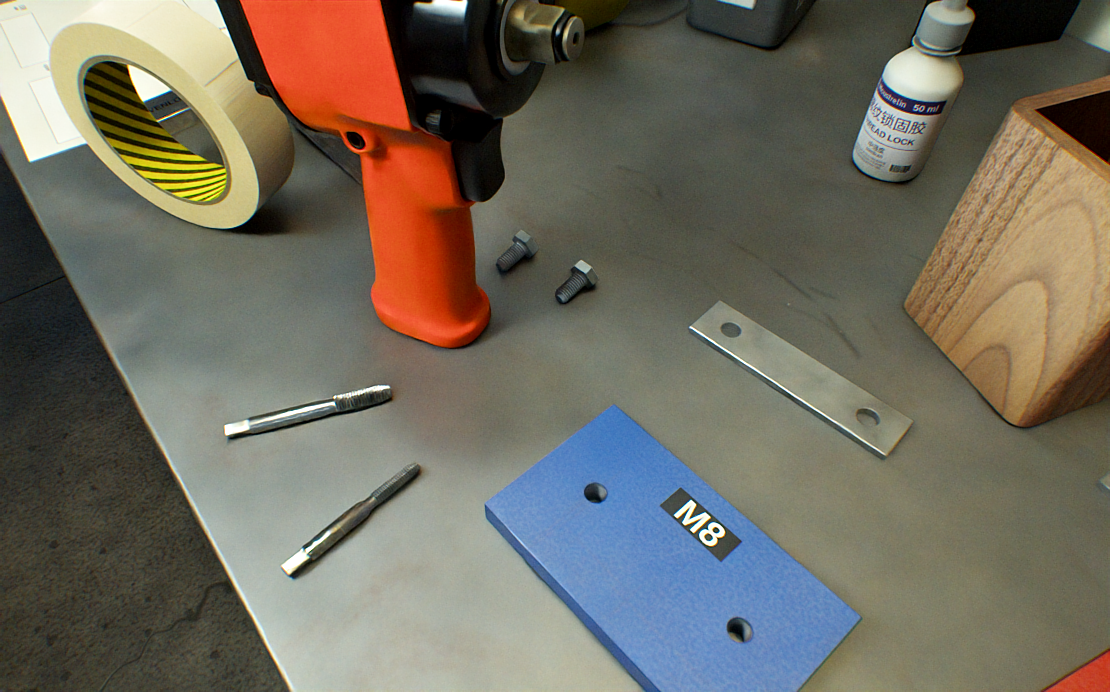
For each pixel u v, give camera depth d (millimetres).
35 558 1190
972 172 434
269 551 292
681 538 282
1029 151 280
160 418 331
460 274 326
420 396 338
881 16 545
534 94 486
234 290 379
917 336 358
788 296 374
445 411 333
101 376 1414
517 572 286
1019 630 271
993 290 313
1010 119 284
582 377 344
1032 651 267
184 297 376
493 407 334
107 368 1426
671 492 294
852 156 444
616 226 407
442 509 303
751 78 496
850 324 362
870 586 282
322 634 272
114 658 1094
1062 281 282
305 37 240
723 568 274
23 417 1358
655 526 285
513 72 237
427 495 307
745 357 345
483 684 261
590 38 529
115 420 1352
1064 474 311
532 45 226
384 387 334
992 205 302
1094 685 248
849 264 388
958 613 275
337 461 317
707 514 287
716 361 349
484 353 353
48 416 1359
